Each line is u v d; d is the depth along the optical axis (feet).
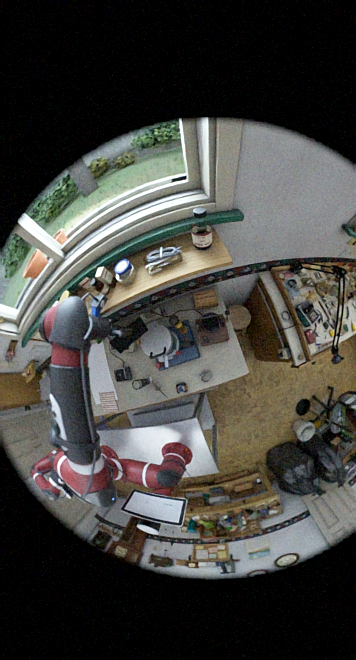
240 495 4.187
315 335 2.688
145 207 0.855
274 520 2.478
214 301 2.655
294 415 5.486
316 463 3.594
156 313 2.554
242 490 4.495
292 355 2.734
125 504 0.836
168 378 2.747
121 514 3.042
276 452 4.860
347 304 2.775
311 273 2.810
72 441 0.411
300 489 2.615
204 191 0.872
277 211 1.136
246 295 4.122
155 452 2.508
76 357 0.550
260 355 5.046
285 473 3.435
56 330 0.449
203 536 1.955
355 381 5.578
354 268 2.549
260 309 3.708
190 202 0.891
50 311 0.514
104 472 0.529
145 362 2.767
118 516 2.761
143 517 0.708
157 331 2.153
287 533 1.411
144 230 1.013
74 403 0.488
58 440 0.353
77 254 0.845
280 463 4.101
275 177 0.594
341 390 5.551
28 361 1.598
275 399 5.544
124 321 2.827
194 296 2.662
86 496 0.308
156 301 2.699
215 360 2.776
